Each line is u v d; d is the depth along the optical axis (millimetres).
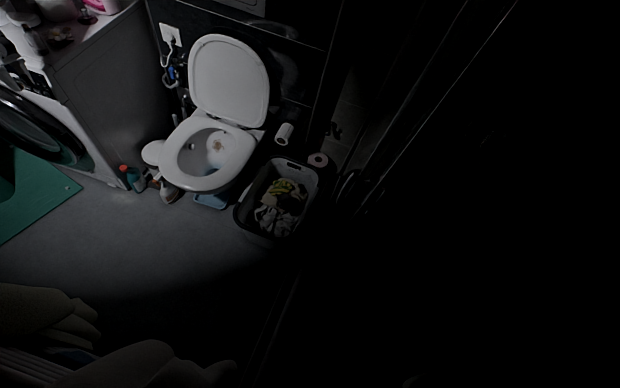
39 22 1106
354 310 1608
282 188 1702
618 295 1043
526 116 1266
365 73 1336
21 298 702
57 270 1518
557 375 1130
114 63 1294
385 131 678
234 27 1221
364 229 1843
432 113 450
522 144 1383
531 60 1085
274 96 1463
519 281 1500
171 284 1565
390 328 1592
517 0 308
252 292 1604
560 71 1085
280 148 1791
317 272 1676
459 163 1505
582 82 1092
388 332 1581
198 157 1641
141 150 1723
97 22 1172
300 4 1064
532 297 1385
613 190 1222
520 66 1113
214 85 1429
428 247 1848
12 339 673
